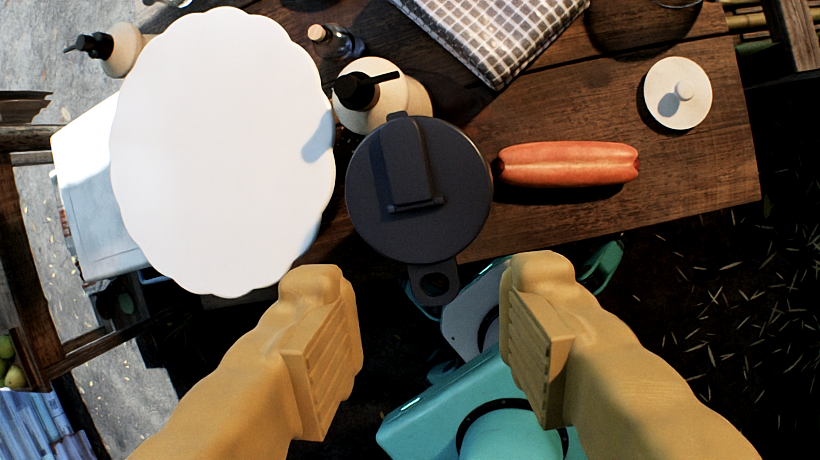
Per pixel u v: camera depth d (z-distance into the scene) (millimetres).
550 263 107
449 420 601
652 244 1278
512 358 115
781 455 1292
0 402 1698
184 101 384
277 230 387
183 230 412
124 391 1940
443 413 601
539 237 466
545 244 466
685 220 1240
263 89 364
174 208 409
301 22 474
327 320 102
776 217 1166
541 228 464
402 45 456
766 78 508
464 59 407
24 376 969
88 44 352
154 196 413
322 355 96
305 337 92
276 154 373
